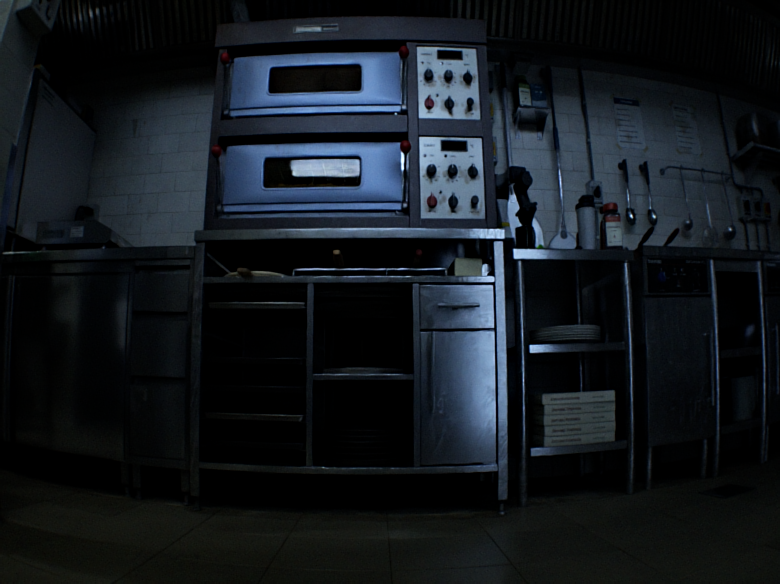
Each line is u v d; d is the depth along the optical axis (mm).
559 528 1624
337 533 1686
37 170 2299
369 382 2390
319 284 2160
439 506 2100
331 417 2860
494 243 2033
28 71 1396
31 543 1142
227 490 2361
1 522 1230
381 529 1743
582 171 2907
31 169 2241
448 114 2157
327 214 2141
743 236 2862
